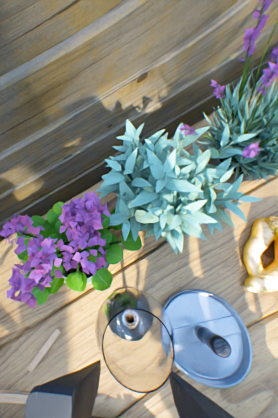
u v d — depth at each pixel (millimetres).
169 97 596
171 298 393
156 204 303
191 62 522
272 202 438
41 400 155
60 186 682
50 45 320
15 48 301
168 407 375
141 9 354
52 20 298
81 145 558
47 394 155
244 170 352
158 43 423
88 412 186
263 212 435
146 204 320
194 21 433
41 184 614
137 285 422
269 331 388
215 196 309
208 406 159
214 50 535
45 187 639
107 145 626
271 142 314
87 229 255
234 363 373
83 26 324
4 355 415
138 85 487
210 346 316
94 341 406
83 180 732
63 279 330
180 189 279
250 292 403
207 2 419
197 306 396
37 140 461
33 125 423
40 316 425
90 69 387
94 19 325
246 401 371
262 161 321
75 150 563
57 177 627
